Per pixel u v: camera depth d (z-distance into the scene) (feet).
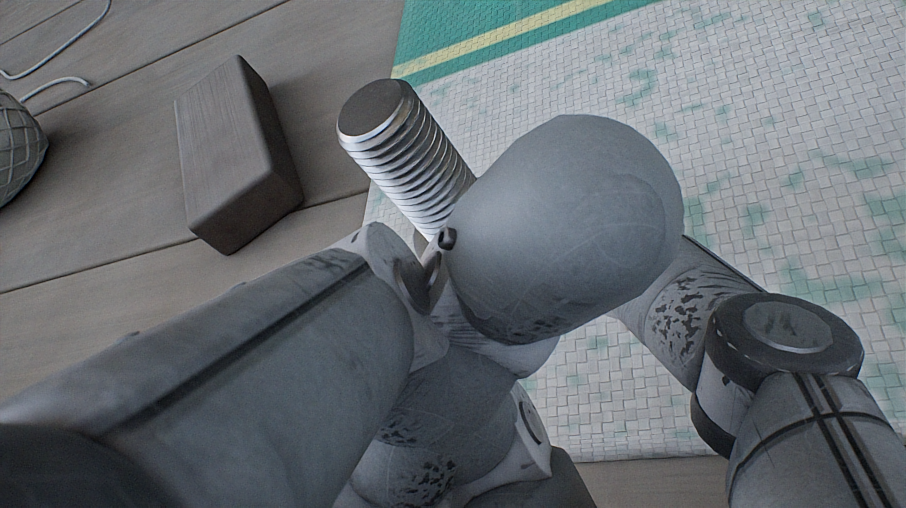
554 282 0.198
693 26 0.641
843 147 0.495
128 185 1.060
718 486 0.412
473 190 0.229
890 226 0.447
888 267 0.433
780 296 0.288
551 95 0.683
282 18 1.138
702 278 0.305
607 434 0.460
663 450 0.437
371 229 0.229
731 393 0.267
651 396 0.460
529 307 0.213
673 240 0.199
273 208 0.776
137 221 0.977
